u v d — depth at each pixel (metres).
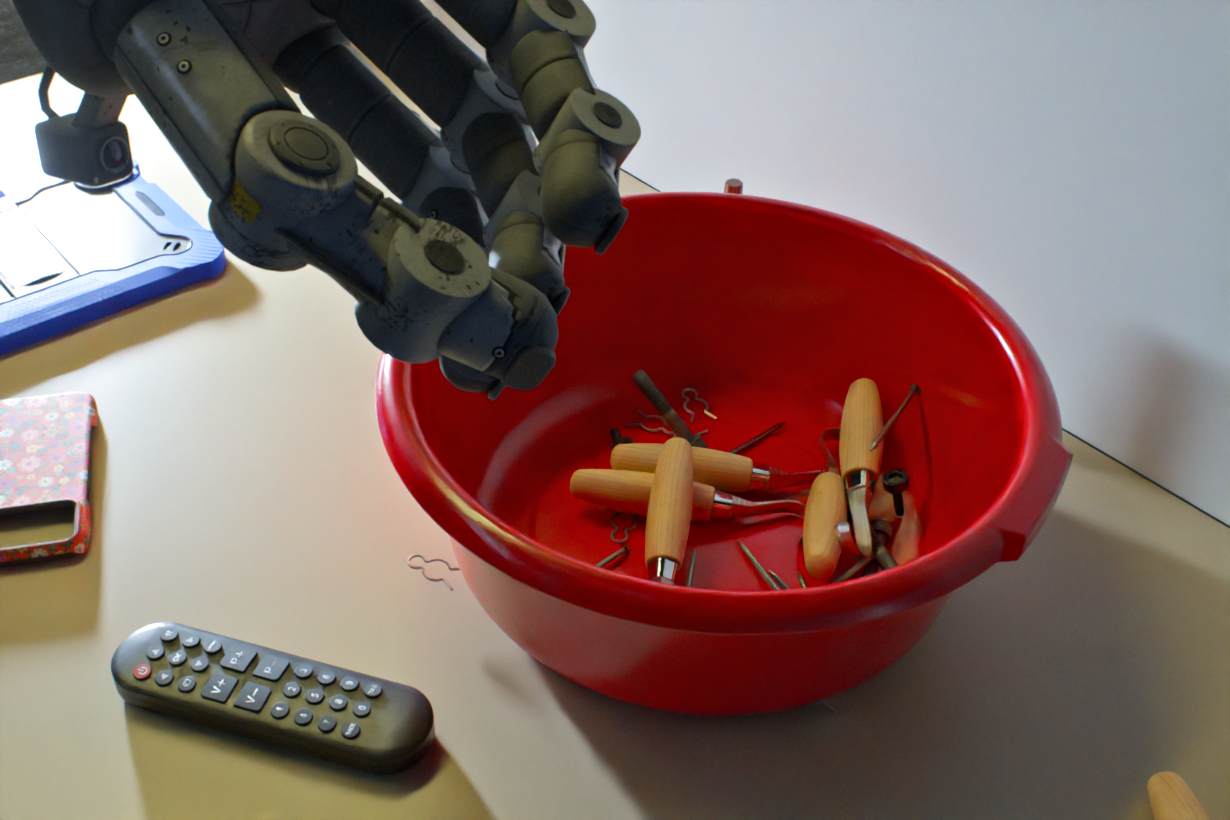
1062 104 0.887
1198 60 0.808
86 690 0.788
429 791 0.746
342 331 1.053
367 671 0.806
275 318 1.063
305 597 0.848
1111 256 0.907
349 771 0.753
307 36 0.421
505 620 0.791
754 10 1.052
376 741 0.745
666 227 0.959
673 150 1.189
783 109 1.072
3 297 1.043
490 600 0.793
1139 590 0.879
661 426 0.977
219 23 0.344
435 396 0.855
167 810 0.731
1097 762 0.777
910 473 0.940
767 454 0.959
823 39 1.013
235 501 0.909
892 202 1.029
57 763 0.750
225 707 0.759
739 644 0.715
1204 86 0.812
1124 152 0.869
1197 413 0.908
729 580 0.867
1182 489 0.942
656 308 0.990
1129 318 0.917
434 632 0.830
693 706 0.763
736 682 0.743
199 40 0.338
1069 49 0.867
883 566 0.859
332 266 0.334
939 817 0.745
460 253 0.341
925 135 0.980
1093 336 0.944
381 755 0.739
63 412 0.952
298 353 1.031
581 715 0.788
